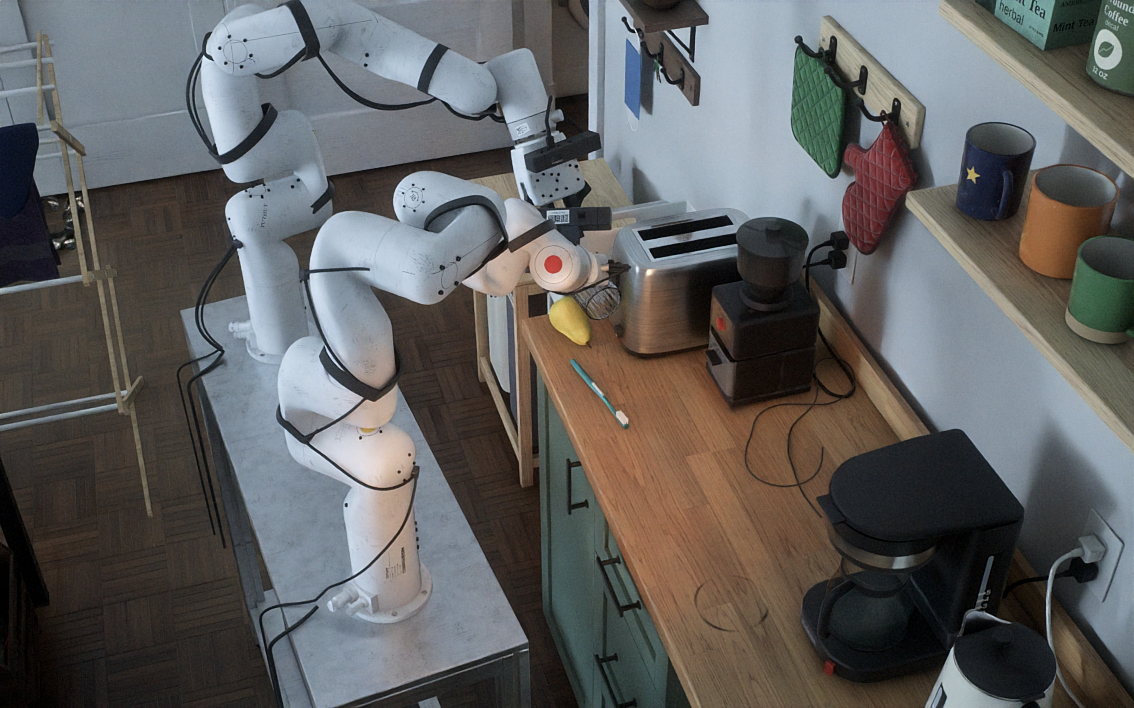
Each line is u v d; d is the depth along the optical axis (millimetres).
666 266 2334
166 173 4607
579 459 2287
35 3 4160
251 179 2238
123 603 3190
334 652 1919
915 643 1900
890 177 2107
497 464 3540
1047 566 1974
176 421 3680
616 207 3310
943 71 1995
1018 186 1665
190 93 4475
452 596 1996
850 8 2234
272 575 2031
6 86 4275
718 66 2835
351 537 1896
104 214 4464
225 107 2171
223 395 2347
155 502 3444
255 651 3079
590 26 3607
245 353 2435
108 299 4106
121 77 4376
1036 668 1635
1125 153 1321
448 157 4720
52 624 3144
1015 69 1470
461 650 1920
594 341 2483
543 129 2193
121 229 4396
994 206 1676
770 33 2555
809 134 2385
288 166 2255
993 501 1763
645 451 2257
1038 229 1579
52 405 3437
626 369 2421
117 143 4493
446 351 3900
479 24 4441
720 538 2106
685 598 2014
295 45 2066
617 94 3544
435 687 1912
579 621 2711
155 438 3628
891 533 1723
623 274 2381
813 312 2250
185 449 3594
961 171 1691
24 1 4148
